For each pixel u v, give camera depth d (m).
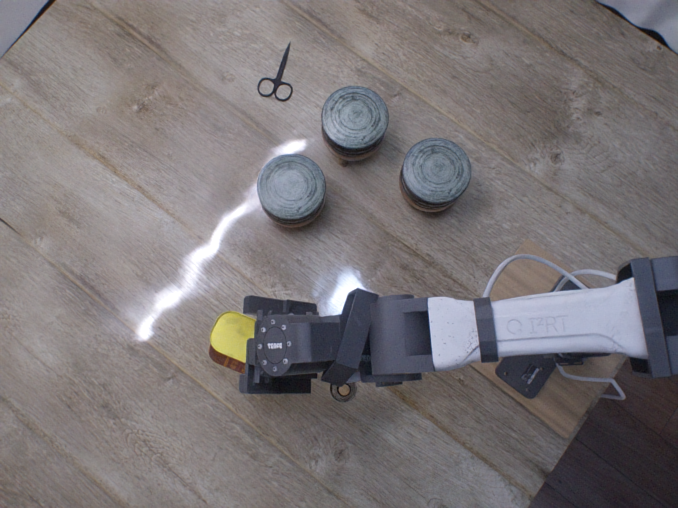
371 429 0.860
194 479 0.848
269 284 0.902
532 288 0.885
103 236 0.917
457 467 0.850
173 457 0.854
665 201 0.925
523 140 0.945
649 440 1.570
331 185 0.932
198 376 0.876
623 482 1.550
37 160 0.942
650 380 1.600
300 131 0.949
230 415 0.865
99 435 0.860
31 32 0.985
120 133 0.950
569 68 0.969
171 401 0.869
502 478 0.847
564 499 1.542
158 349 0.884
